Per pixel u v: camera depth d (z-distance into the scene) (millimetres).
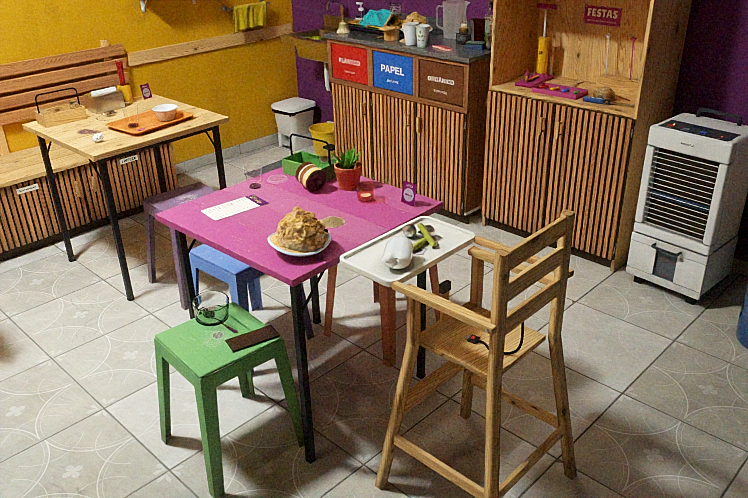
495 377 1807
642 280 3350
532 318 3112
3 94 3835
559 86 3488
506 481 1977
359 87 4125
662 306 3176
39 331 3109
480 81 3630
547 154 3462
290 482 2289
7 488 2294
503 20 3480
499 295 1697
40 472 2354
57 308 3277
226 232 2246
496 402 1838
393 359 2824
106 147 3016
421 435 2470
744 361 2803
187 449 2434
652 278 3254
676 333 2985
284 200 2464
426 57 3691
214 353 2170
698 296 3108
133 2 4201
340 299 3293
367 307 3225
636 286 3336
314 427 2519
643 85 3046
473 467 2330
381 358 2876
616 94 3391
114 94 3501
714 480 2256
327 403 2634
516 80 3671
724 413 2536
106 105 3487
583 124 3267
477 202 3963
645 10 3295
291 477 2308
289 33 4662
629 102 3266
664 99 3261
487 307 3200
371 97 4097
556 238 1830
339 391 2695
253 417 2576
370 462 2360
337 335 3029
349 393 2683
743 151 2883
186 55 4562
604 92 3263
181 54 4518
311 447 2335
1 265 3668
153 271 3474
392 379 2753
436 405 2611
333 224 2268
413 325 1964
